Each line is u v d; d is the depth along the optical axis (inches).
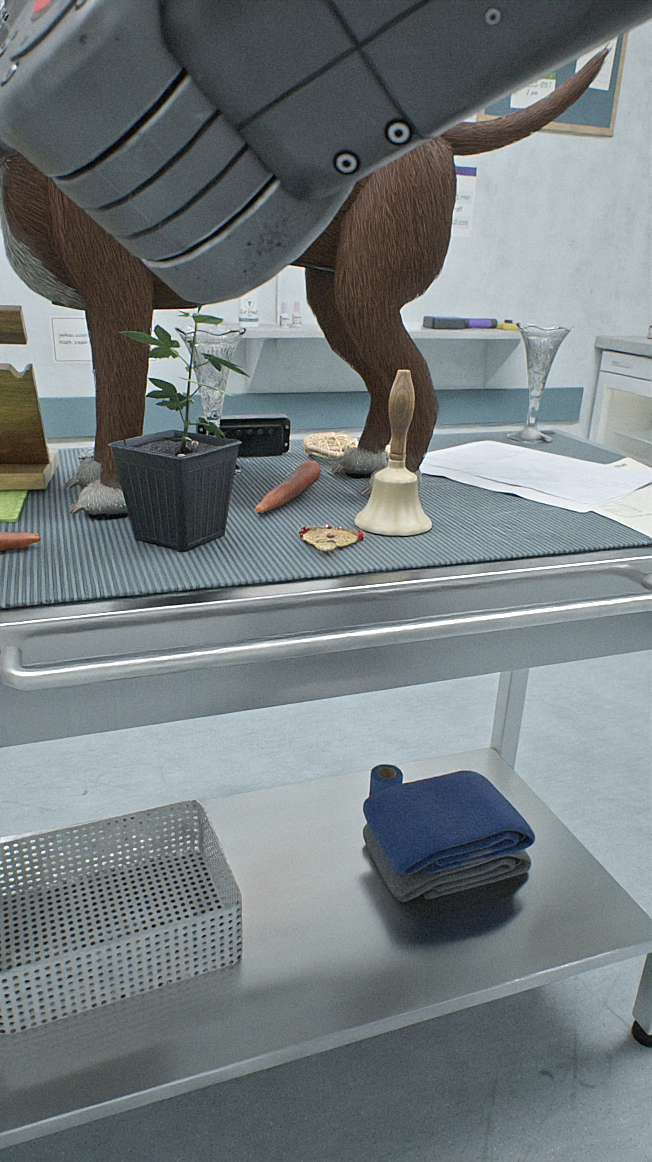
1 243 82.39
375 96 8.09
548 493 37.62
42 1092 34.94
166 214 9.40
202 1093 44.08
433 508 35.10
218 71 8.10
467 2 7.15
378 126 8.40
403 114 8.23
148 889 46.15
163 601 25.02
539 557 30.05
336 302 32.57
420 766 58.67
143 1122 42.50
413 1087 44.82
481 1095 44.53
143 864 48.03
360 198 30.87
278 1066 45.71
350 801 54.58
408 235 31.42
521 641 33.05
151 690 28.13
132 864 48.00
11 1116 33.93
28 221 27.85
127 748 74.66
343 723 80.01
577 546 30.93
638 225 106.00
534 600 29.40
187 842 50.19
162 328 25.57
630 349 103.88
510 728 59.82
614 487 39.21
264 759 73.77
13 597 24.52
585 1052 47.20
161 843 48.36
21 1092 34.91
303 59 7.86
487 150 34.01
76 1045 37.07
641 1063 46.66
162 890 46.32
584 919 45.36
